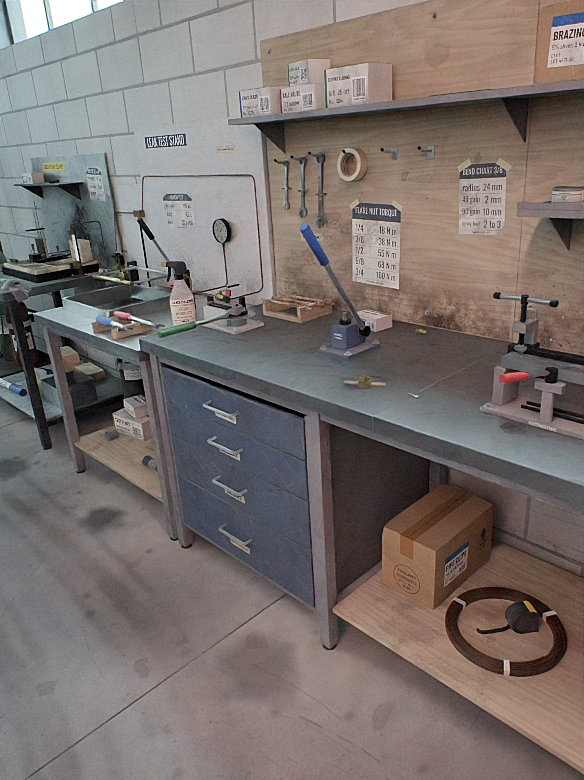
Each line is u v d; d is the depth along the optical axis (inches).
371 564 81.97
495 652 65.98
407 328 81.70
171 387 84.88
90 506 111.53
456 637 67.32
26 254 176.41
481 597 73.31
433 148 73.00
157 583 90.53
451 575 73.12
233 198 101.58
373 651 76.10
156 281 127.19
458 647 66.13
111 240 136.19
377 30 73.62
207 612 84.25
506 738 64.16
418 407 57.83
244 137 95.26
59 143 141.56
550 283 67.92
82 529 104.81
